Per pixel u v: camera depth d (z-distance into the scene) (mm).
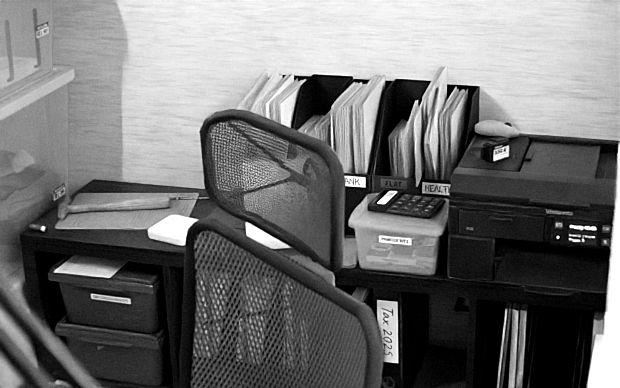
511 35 2571
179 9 2792
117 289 2614
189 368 1838
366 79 2708
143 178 2996
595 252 2327
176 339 2649
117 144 2982
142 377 2719
